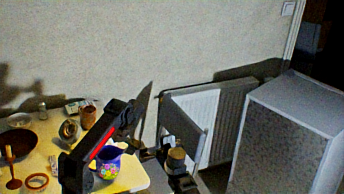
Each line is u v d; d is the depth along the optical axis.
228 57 2.396
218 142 2.600
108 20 1.937
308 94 2.153
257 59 2.510
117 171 1.610
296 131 1.966
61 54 1.919
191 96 2.286
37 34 1.819
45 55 1.886
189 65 2.296
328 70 4.368
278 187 2.164
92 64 2.019
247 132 2.189
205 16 2.173
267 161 2.158
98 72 2.057
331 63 4.524
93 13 1.885
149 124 2.389
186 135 1.946
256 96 2.089
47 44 1.863
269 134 2.088
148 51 2.126
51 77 1.956
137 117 1.341
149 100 2.297
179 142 1.504
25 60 1.856
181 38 2.177
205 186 2.718
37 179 1.606
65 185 1.155
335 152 1.980
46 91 1.983
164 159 1.425
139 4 1.966
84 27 1.901
